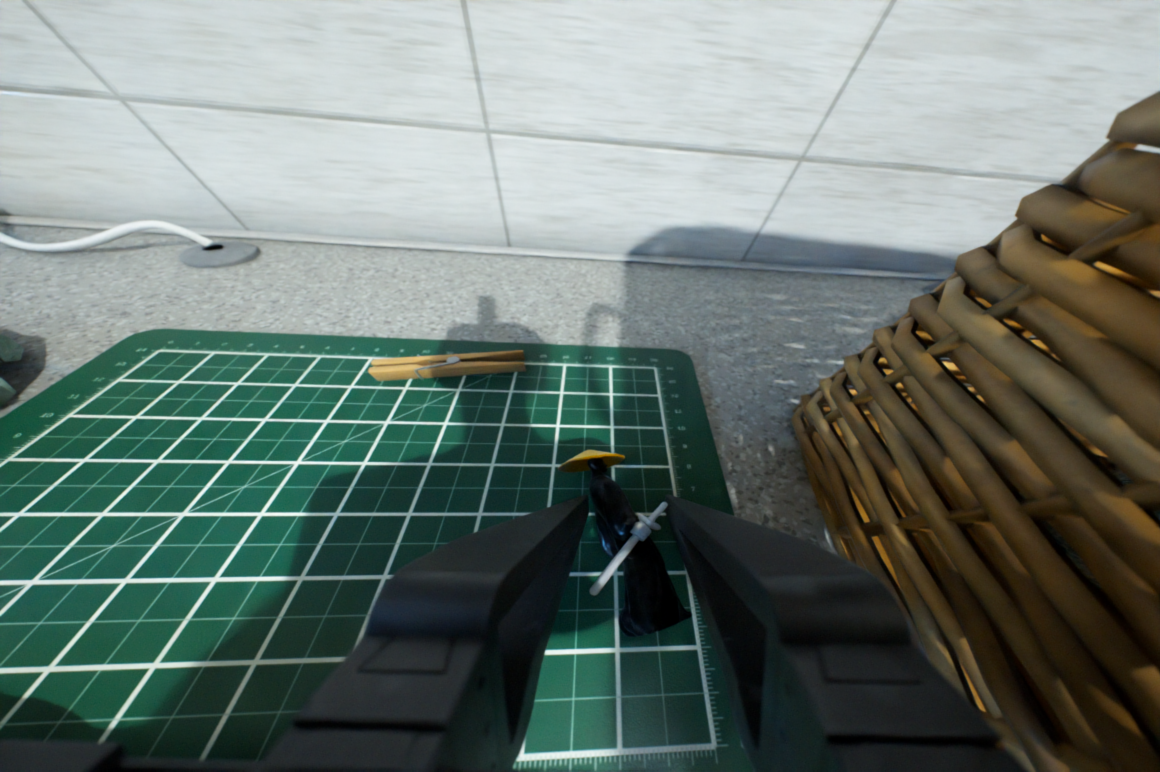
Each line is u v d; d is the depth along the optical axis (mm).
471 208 259
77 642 98
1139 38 177
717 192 249
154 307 204
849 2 164
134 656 97
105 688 92
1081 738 66
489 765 54
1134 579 60
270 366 175
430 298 233
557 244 289
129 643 98
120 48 176
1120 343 63
